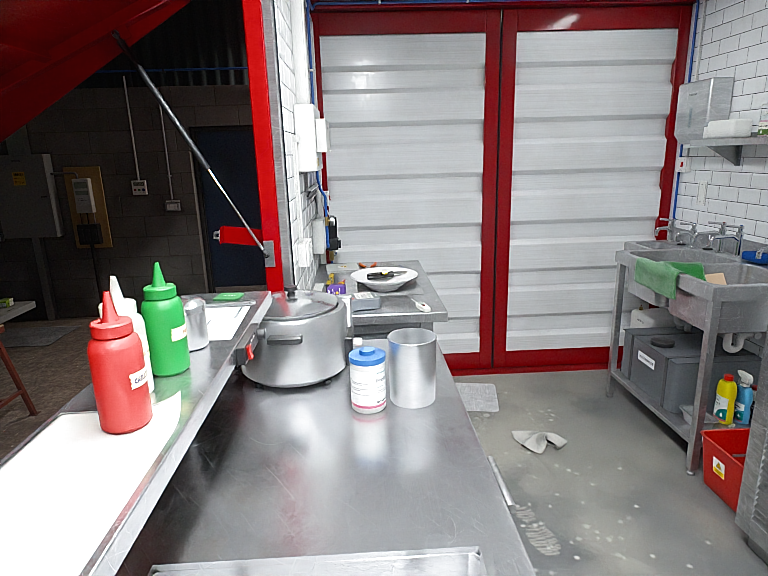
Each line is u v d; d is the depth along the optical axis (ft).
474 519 2.899
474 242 11.141
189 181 18.255
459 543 2.725
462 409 4.134
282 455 3.573
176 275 19.076
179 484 3.289
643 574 6.032
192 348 2.904
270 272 5.836
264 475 3.355
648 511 7.066
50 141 17.713
